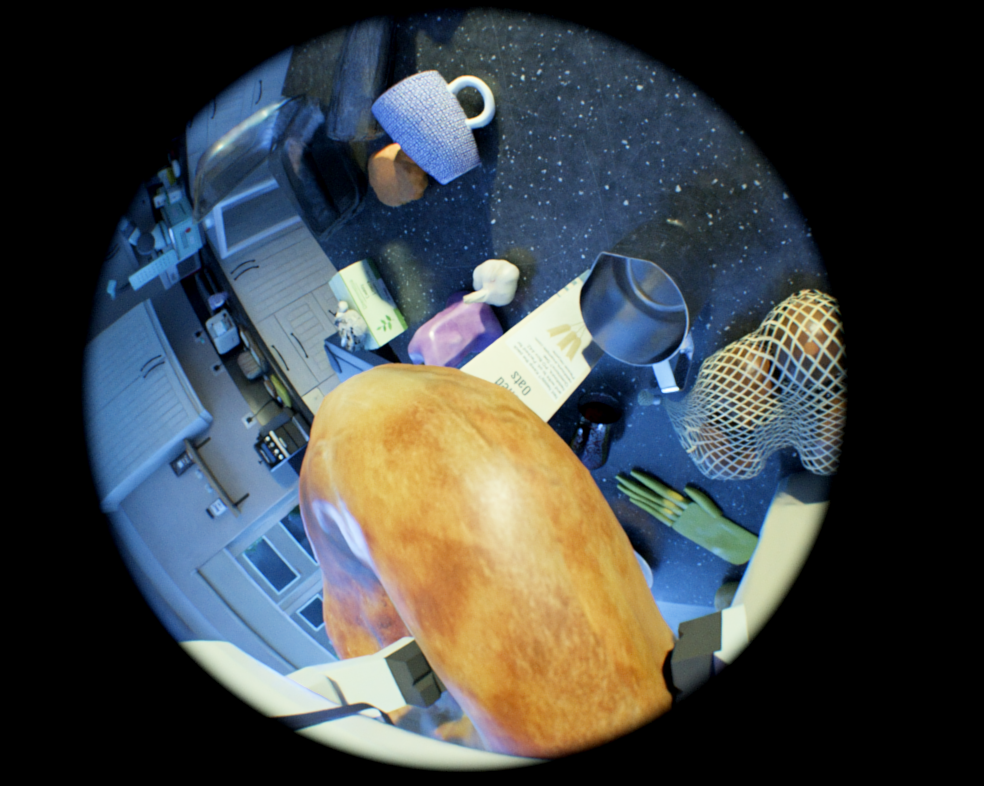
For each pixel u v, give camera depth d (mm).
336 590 179
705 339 311
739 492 362
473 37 260
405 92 277
